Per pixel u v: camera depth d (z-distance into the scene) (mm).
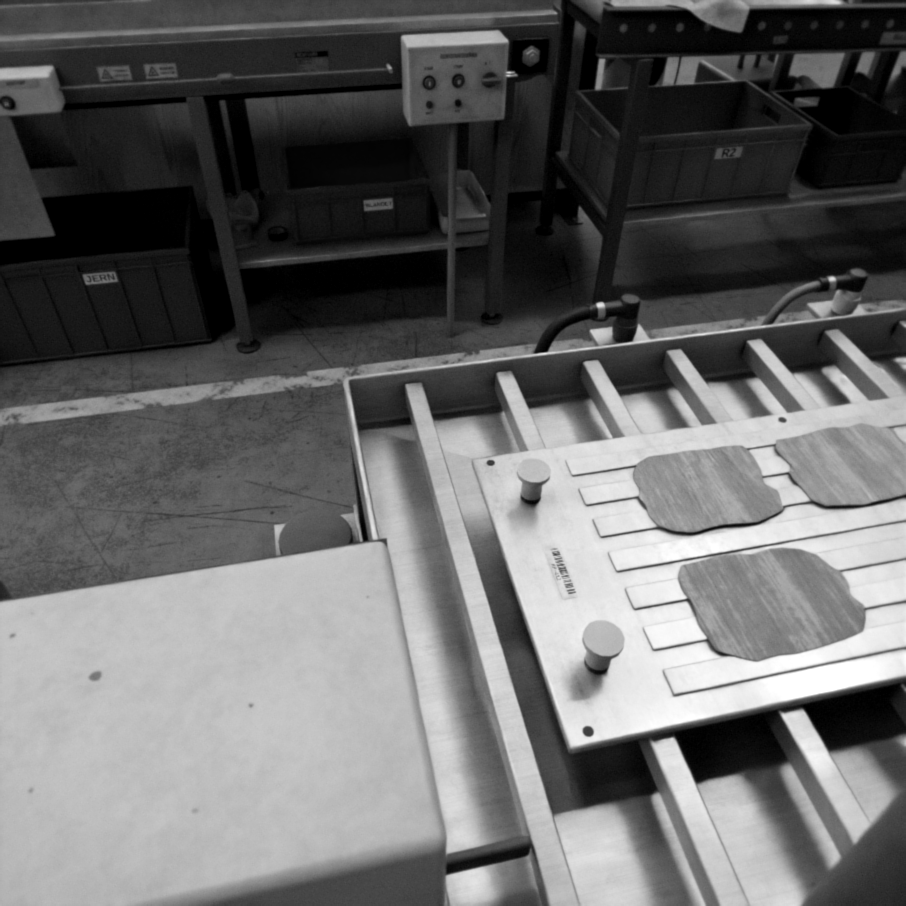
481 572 648
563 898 427
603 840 493
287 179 2114
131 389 2126
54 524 1767
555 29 1828
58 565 1682
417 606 622
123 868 177
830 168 2364
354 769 194
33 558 1695
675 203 2306
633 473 654
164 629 223
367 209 2157
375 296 2487
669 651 532
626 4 1934
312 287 2522
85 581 1652
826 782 476
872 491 641
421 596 629
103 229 2366
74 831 182
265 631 223
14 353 2172
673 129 2550
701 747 539
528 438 703
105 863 177
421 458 709
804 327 829
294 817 185
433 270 2610
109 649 218
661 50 1901
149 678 212
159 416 2045
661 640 536
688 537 608
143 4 1653
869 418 712
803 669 524
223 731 201
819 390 832
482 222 2237
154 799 188
